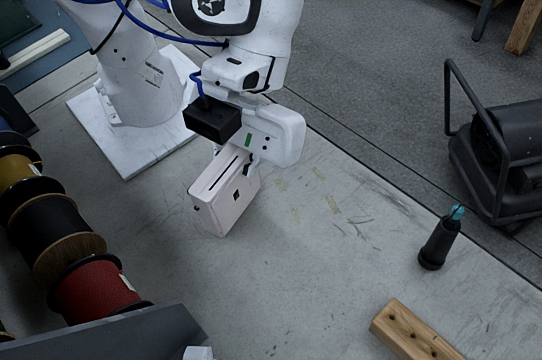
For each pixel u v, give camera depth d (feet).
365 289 2.109
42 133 2.984
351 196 2.423
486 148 4.621
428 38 7.534
